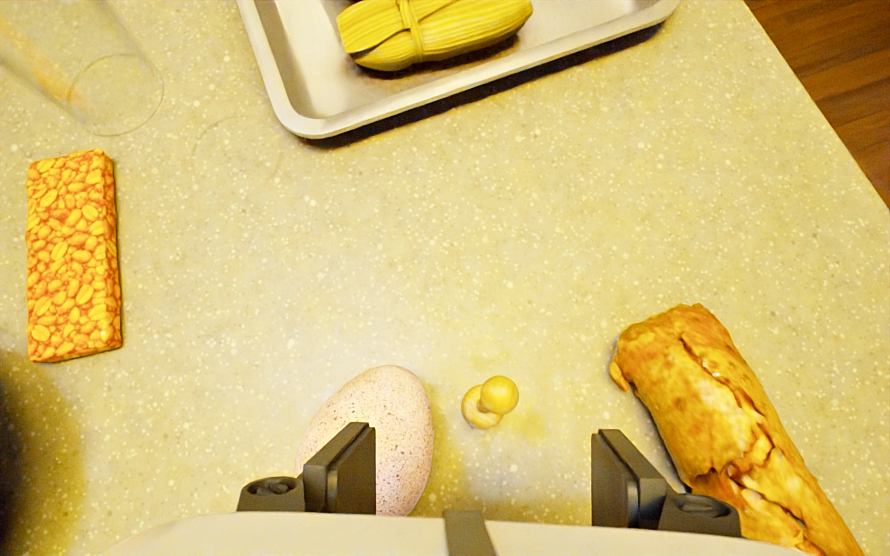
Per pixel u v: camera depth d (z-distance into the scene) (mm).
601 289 278
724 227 286
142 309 281
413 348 272
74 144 311
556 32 322
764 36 320
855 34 1428
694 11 327
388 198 296
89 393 269
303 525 69
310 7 332
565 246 285
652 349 239
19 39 334
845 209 287
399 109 288
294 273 285
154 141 310
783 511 208
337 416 212
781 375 263
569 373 266
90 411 267
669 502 94
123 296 284
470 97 313
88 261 274
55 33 334
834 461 251
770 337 269
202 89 320
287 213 295
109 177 297
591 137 304
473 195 295
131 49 329
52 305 268
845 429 255
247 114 314
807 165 295
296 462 216
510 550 60
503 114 309
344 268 285
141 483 256
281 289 282
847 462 251
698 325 240
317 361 271
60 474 258
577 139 303
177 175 303
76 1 341
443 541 63
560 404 262
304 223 293
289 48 322
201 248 290
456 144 304
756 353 266
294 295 281
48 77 325
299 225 293
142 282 286
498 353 270
